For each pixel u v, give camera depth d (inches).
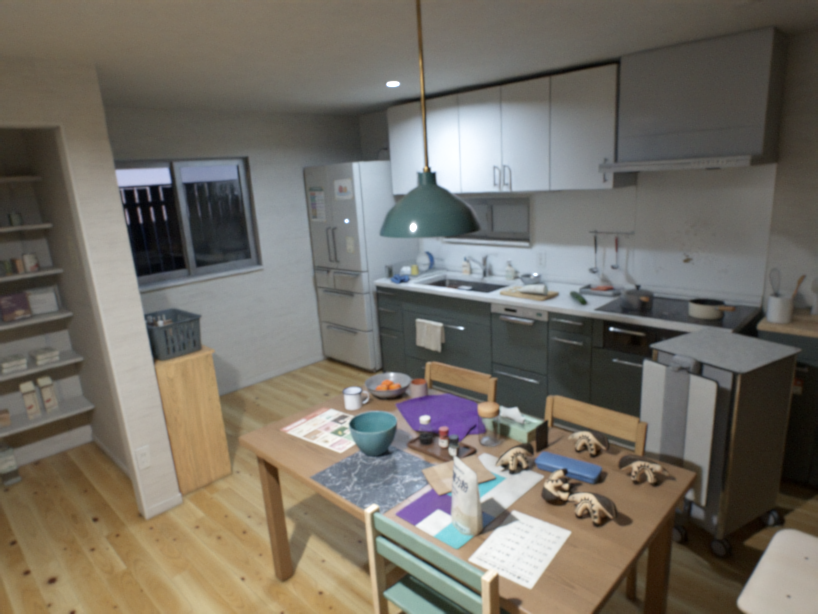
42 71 87.91
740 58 101.39
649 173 131.33
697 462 86.66
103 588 92.11
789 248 114.51
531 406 143.04
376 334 183.37
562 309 128.55
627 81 116.86
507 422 80.59
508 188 145.16
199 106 151.79
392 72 120.62
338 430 85.67
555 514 61.63
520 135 138.91
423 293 162.27
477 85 146.83
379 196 175.72
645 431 75.47
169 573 94.89
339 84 131.59
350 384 177.35
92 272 97.31
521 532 58.90
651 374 91.76
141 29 75.90
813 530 95.00
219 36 82.33
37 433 138.48
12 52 82.65
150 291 154.35
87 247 96.16
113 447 133.23
